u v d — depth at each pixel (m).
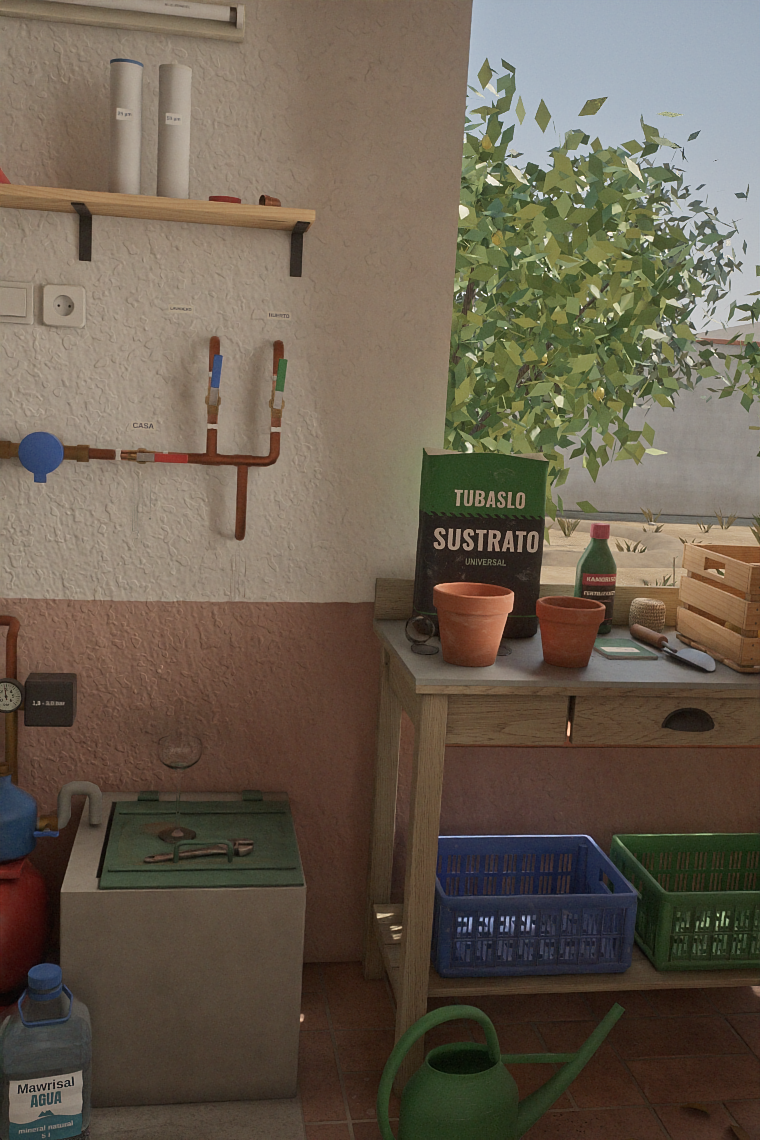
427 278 2.315
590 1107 2.085
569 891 2.474
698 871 2.517
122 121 2.061
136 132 2.077
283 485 2.343
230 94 2.191
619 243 6.070
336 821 2.495
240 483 2.284
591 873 2.417
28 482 2.259
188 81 2.080
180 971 1.976
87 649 2.338
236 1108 2.019
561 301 5.280
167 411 2.278
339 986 2.451
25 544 2.280
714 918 2.215
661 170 5.638
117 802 2.314
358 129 2.241
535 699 1.993
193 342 2.262
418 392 2.354
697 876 2.519
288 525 2.360
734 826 2.659
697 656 2.171
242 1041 2.019
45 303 2.191
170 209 2.058
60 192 2.015
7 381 2.218
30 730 2.349
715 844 2.512
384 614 2.391
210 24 2.124
